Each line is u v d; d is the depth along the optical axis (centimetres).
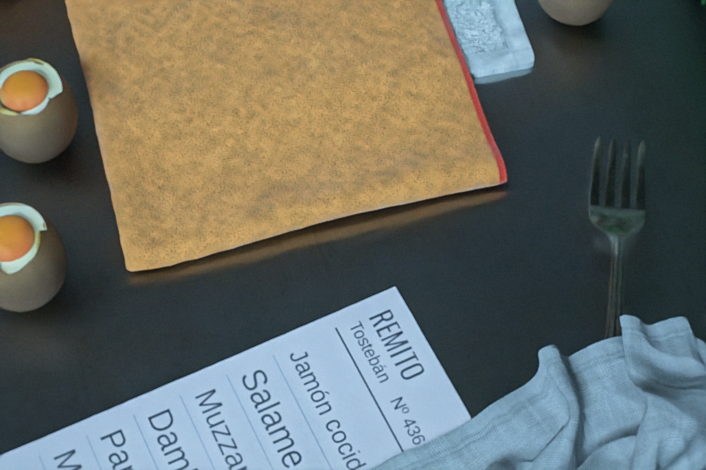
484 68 72.7
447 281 66.6
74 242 68.3
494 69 72.6
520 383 63.7
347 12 73.8
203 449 62.3
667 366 63.0
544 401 62.9
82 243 68.3
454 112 70.7
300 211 67.4
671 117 71.3
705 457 59.9
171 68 72.2
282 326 65.6
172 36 73.3
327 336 65.1
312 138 70.1
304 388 63.8
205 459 62.1
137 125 70.3
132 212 67.8
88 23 73.9
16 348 65.3
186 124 70.4
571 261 67.0
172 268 67.4
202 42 73.0
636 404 62.5
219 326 65.7
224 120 70.5
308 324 65.5
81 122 72.1
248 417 63.1
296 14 73.9
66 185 70.1
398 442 62.2
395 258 67.3
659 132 70.8
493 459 61.5
